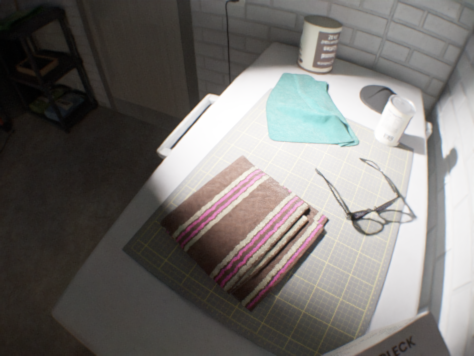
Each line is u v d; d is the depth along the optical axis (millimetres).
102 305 403
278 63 881
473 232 449
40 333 1020
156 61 1443
